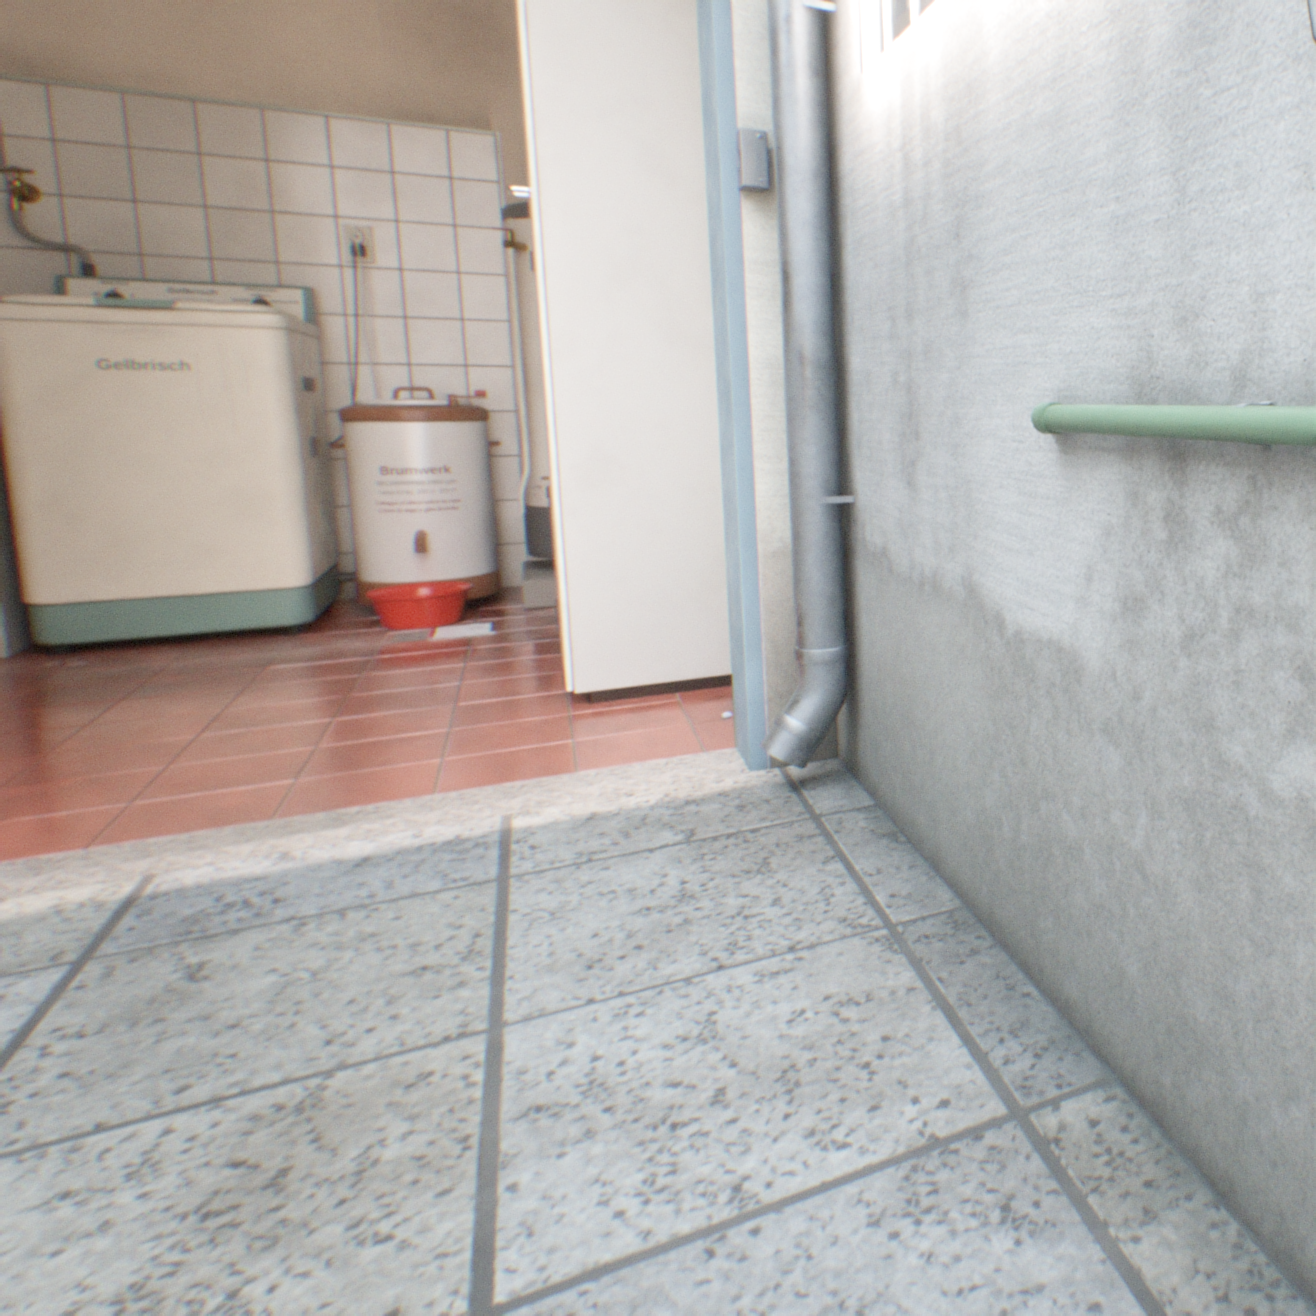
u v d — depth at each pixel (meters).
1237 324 0.747
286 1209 0.826
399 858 1.460
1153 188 0.834
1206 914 0.833
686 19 2.166
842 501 1.675
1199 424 0.736
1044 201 1.008
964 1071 0.999
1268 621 0.737
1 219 2.884
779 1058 1.017
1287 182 0.689
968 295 1.195
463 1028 1.065
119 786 1.729
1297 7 0.669
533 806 1.649
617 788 1.727
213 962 1.189
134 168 3.009
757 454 1.759
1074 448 0.985
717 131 1.688
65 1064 1.004
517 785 1.739
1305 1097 0.734
